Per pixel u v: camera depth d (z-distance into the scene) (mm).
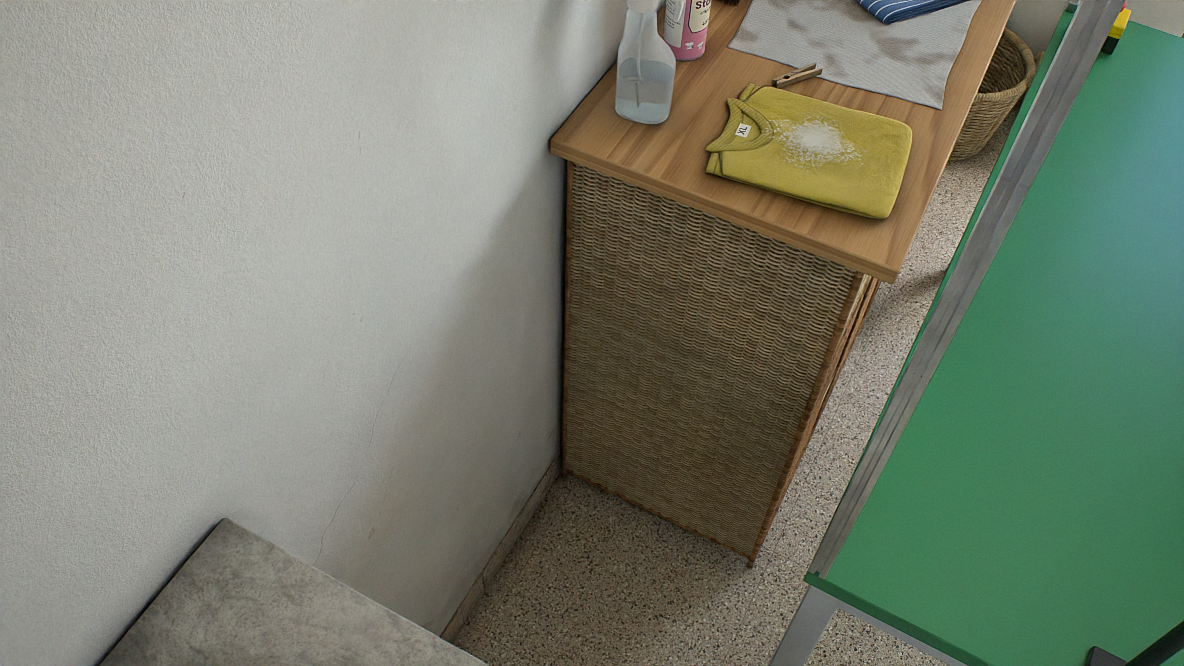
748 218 1152
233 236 740
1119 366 1237
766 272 1249
